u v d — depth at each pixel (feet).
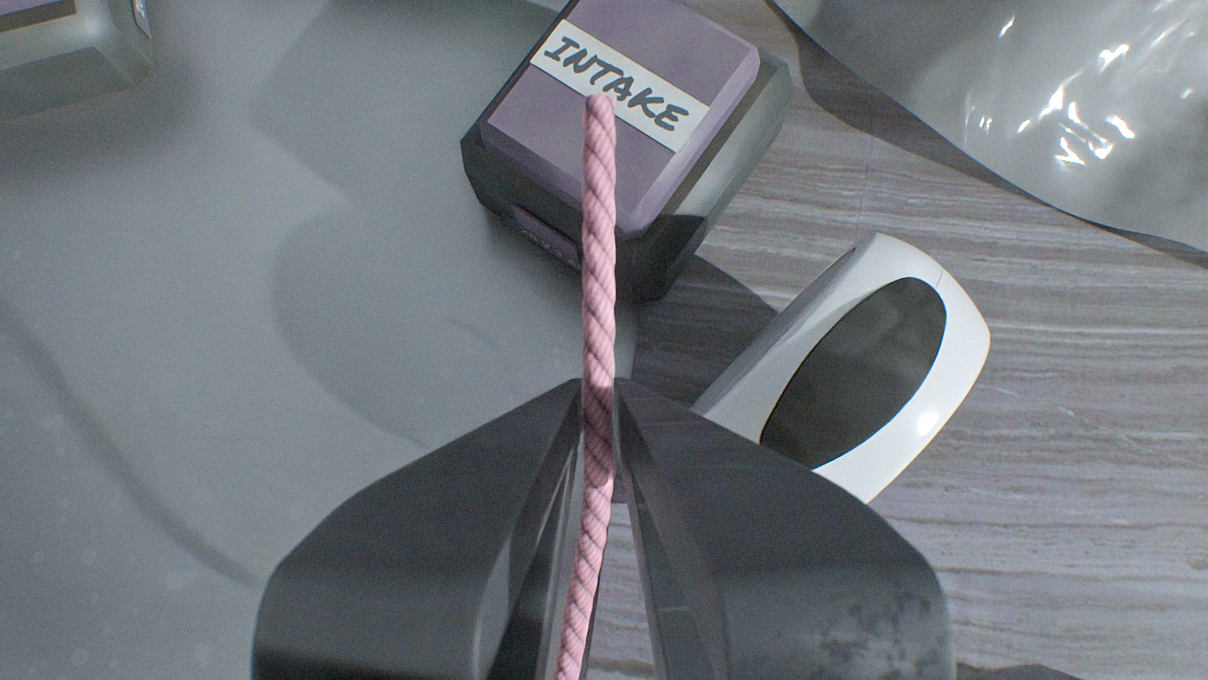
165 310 0.920
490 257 0.929
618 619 0.841
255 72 0.978
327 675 0.229
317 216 0.941
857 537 0.256
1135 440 0.872
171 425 0.894
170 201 0.946
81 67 0.891
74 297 0.924
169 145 0.960
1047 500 0.860
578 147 0.749
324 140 0.959
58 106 0.942
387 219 0.939
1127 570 0.845
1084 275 0.908
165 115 0.968
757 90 0.808
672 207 0.788
